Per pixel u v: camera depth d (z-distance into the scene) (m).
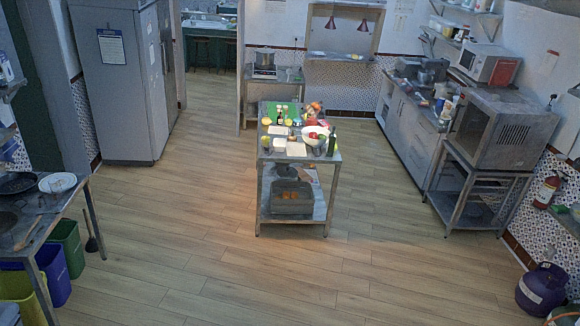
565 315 2.539
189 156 4.521
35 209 2.261
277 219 3.315
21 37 3.200
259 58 4.918
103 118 3.870
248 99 5.634
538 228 3.228
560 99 3.027
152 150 4.123
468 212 3.751
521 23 3.528
